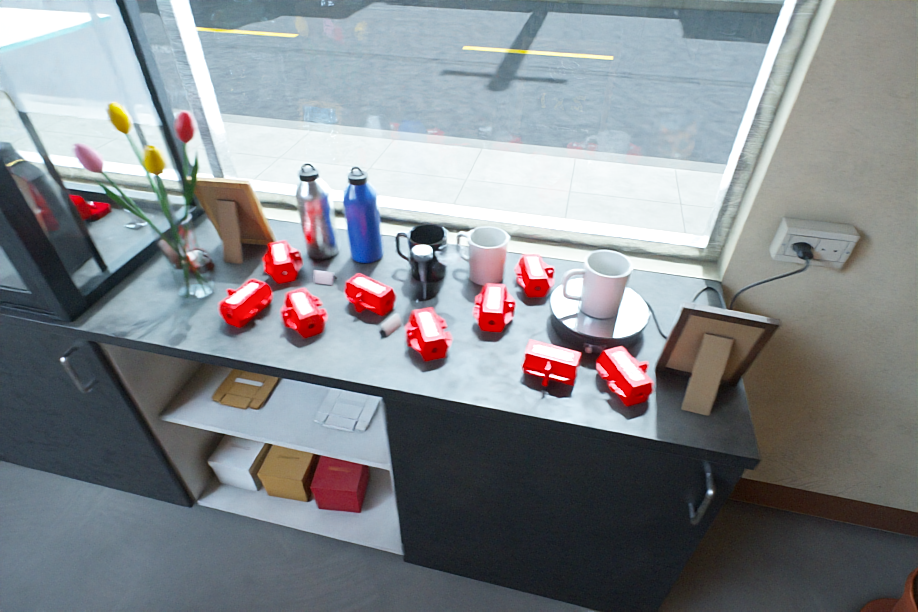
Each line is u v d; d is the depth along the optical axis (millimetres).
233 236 1121
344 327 988
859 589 1353
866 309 1068
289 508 1420
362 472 1392
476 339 965
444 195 2943
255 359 923
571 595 1224
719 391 873
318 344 953
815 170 926
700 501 893
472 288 1081
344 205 1066
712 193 2979
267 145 3449
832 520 1495
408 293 1067
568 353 872
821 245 966
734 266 1077
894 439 1262
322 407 1246
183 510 1507
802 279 1060
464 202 2884
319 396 1281
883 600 1314
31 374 1167
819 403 1247
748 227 1019
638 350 945
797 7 841
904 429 1236
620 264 939
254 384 1299
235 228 1114
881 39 789
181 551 1418
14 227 861
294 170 3172
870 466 1334
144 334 970
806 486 1435
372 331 980
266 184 1349
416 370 905
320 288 1078
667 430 812
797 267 1047
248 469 1386
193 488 1410
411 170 3181
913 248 971
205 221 1276
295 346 948
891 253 986
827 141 893
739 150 1001
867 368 1155
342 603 1320
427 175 3131
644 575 1090
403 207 1263
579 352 874
